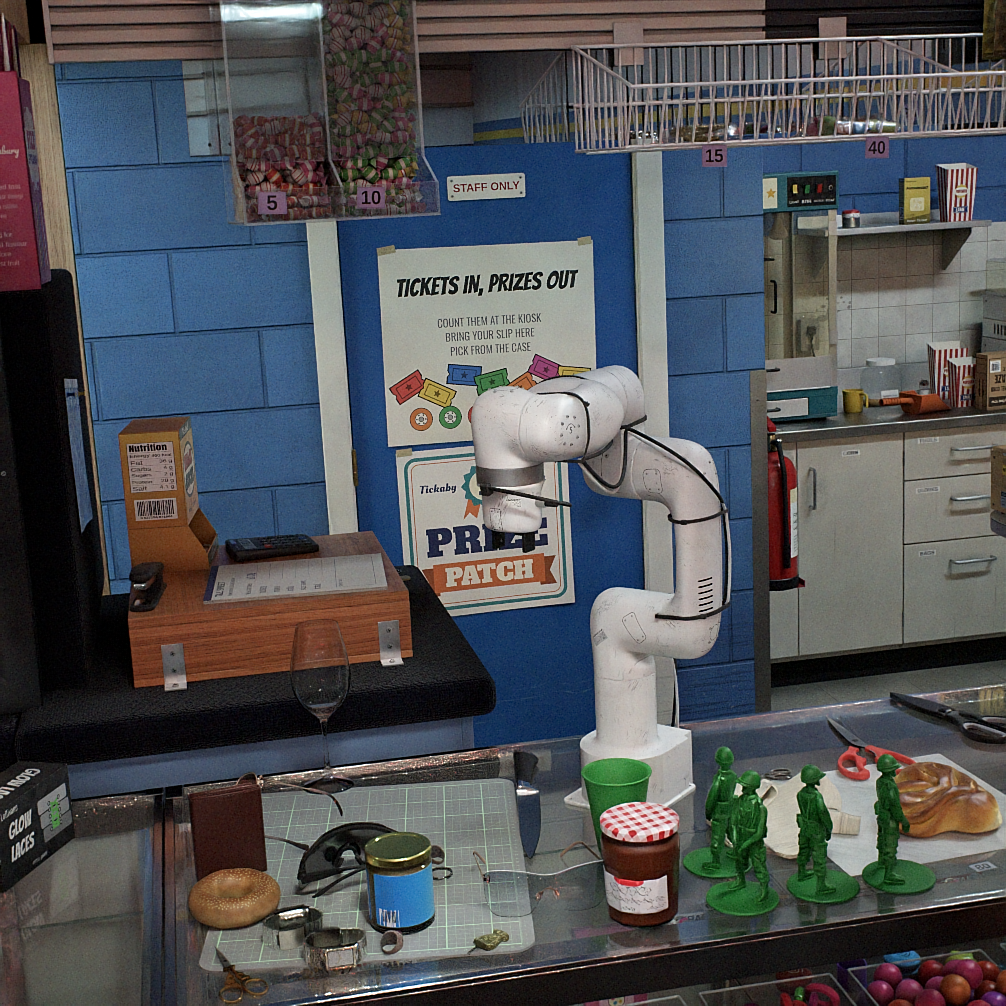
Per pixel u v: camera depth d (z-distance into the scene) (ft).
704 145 7.513
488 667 13.685
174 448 8.261
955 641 17.683
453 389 13.126
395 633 7.803
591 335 13.290
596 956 5.358
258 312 12.658
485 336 13.098
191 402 12.686
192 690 7.519
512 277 13.049
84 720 7.172
